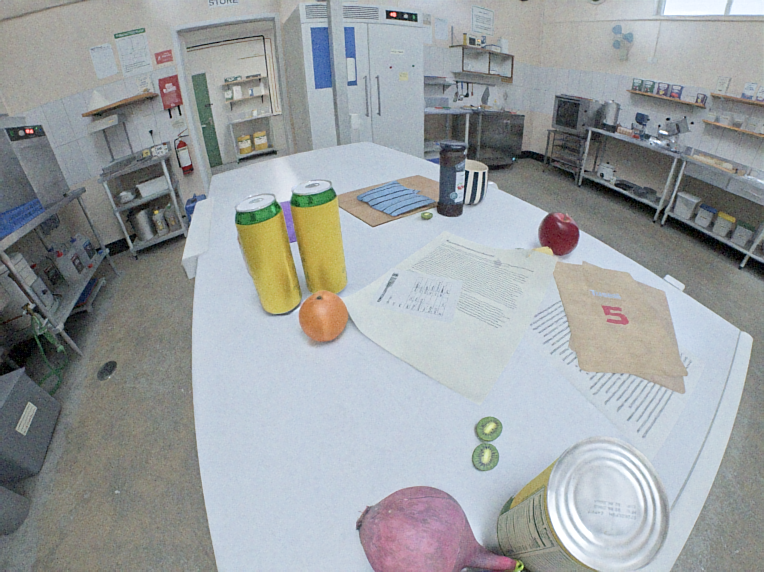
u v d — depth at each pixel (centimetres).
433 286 41.7
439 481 20.9
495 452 21.7
